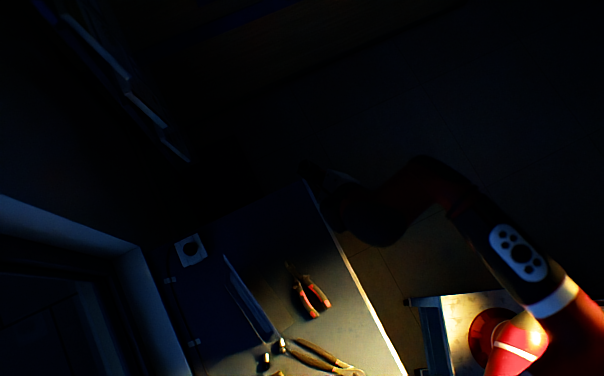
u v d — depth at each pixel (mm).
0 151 743
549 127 2088
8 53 994
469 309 1405
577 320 672
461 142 2061
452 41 2206
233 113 2083
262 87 2007
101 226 1054
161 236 1646
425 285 1883
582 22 2246
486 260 731
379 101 2111
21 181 765
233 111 2086
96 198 1115
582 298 684
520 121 2094
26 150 843
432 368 1602
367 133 2066
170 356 1214
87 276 1113
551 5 2271
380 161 2030
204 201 1947
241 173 1984
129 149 1823
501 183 2010
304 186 1370
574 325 673
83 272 1090
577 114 2108
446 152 2047
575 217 1973
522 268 694
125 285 1263
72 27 687
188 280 1289
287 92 2116
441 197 749
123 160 1618
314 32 1787
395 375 1228
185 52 1518
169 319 1242
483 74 2159
